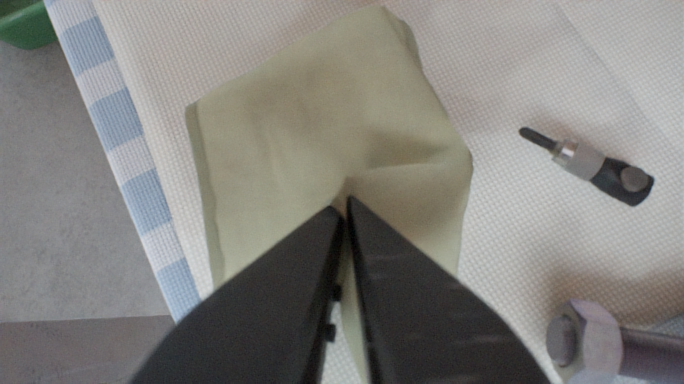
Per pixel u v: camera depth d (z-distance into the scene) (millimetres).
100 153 1082
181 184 161
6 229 1040
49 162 1079
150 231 160
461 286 76
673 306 148
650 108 166
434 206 134
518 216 156
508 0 178
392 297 74
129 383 56
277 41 175
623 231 154
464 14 177
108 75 175
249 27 176
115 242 1029
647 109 165
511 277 151
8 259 1023
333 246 102
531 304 149
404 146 153
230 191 158
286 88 156
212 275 152
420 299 73
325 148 155
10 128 1102
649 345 129
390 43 151
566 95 168
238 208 157
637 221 155
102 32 180
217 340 64
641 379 132
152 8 179
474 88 169
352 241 114
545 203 157
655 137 162
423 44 174
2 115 1111
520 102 168
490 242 154
